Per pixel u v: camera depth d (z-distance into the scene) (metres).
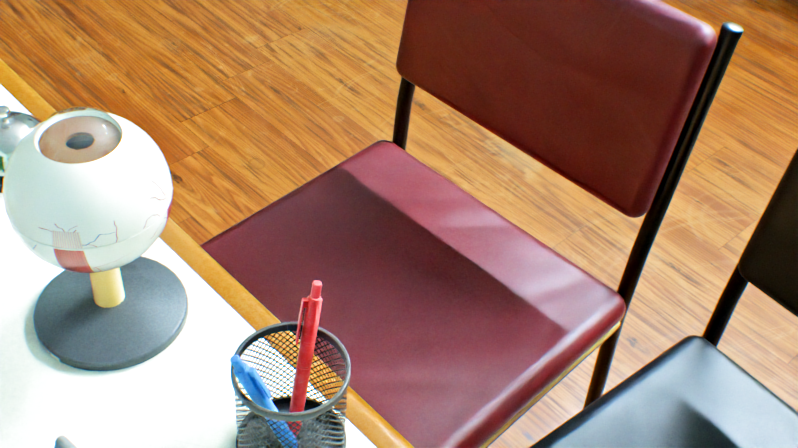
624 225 2.081
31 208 0.693
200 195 2.050
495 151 2.225
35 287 0.853
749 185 2.206
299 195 1.337
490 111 1.248
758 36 2.656
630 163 1.135
